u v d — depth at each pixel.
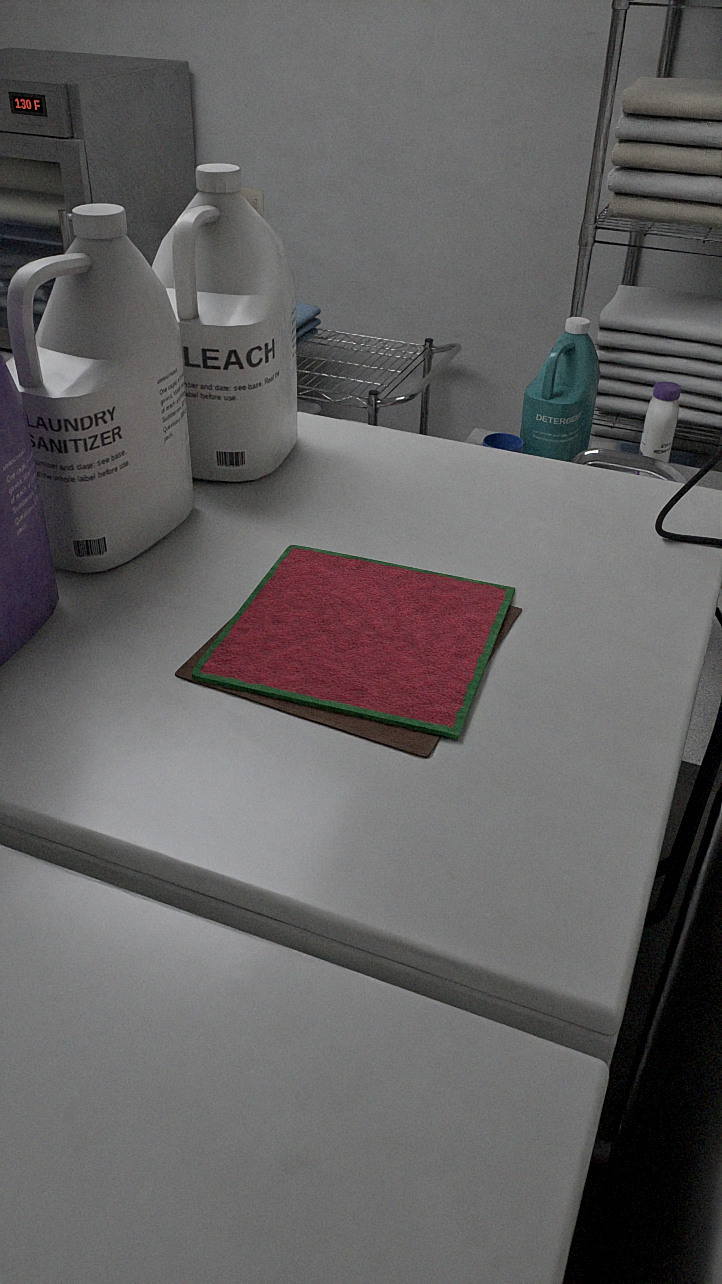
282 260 1.025
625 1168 1.416
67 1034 0.545
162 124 2.624
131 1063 0.533
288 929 0.632
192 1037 0.546
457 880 0.638
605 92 1.778
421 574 0.920
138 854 0.653
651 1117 1.196
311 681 0.789
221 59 2.670
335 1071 0.531
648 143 1.877
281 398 1.057
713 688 1.458
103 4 2.710
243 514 1.016
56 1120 0.507
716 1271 0.533
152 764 0.718
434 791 0.702
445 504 1.042
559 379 1.893
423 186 2.648
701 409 2.104
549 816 0.685
